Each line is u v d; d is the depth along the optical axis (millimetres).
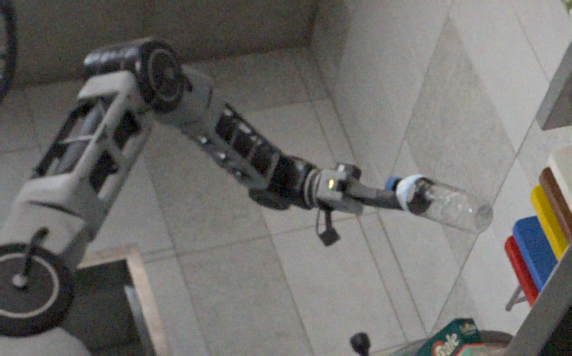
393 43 3413
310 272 3606
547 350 1326
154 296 3429
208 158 3694
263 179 2093
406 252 3632
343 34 3729
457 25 3045
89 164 1663
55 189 1619
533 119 2805
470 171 3145
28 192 1621
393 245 3713
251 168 2062
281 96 3879
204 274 3505
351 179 2105
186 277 3485
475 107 3047
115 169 1739
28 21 3418
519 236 1894
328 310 3563
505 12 2818
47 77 3637
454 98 3142
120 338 5123
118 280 3540
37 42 3500
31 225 1583
